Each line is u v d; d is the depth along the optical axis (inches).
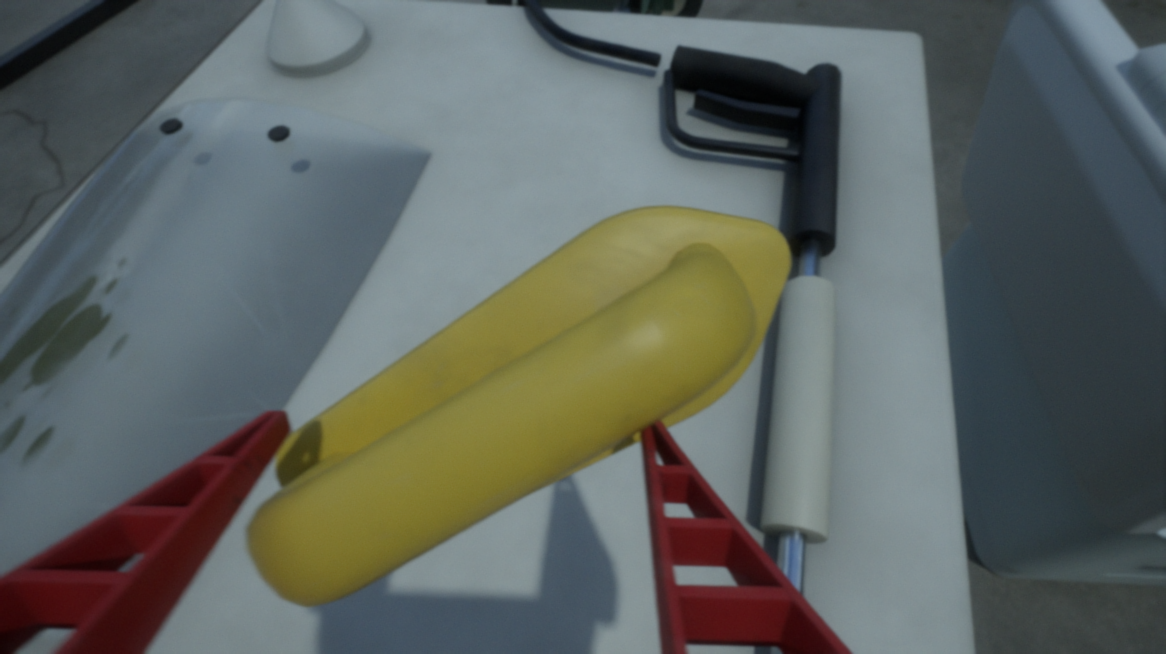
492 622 11.48
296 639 11.60
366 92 21.46
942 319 14.44
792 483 11.27
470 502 4.36
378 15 24.36
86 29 83.32
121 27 83.98
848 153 17.74
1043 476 30.91
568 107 20.04
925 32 68.09
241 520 13.01
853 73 19.80
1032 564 32.74
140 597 3.53
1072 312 23.51
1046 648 34.56
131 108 72.66
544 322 6.06
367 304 16.06
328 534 4.36
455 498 4.34
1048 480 30.54
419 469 4.31
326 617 11.77
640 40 21.86
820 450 11.61
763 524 11.33
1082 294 22.59
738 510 12.27
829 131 16.56
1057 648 34.52
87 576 3.49
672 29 22.08
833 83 17.72
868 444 12.81
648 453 4.63
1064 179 22.79
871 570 11.44
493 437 4.28
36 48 79.05
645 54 19.90
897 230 15.98
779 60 20.52
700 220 5.95
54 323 14.04
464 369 6.12
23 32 85.50
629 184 17.77
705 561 4.09
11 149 70.00
